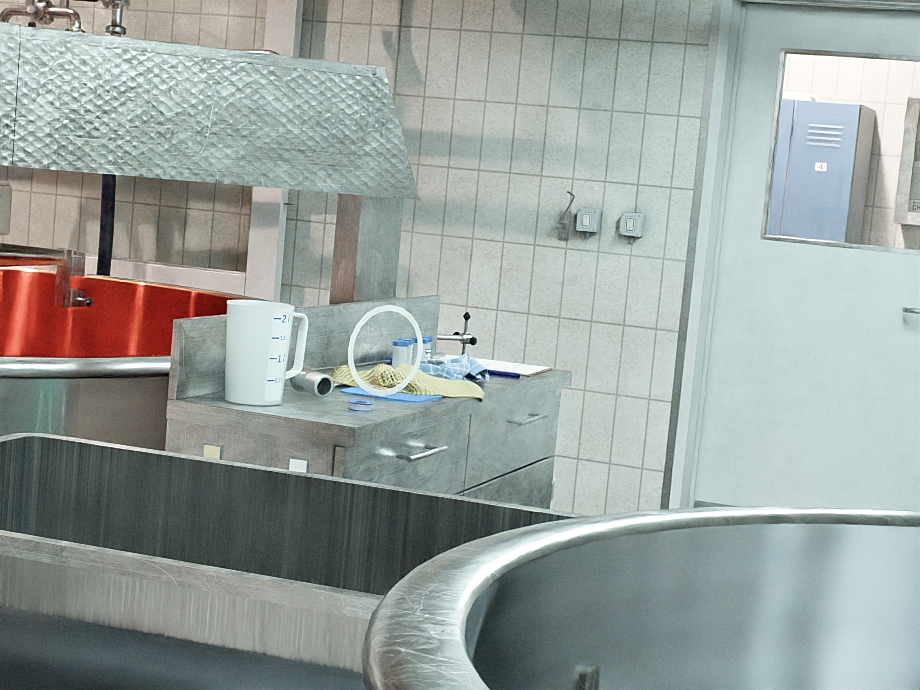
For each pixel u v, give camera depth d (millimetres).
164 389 3697
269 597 2033
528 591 1268
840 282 5948
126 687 2059
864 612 1534
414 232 6339
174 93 4578
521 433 4300
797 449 6038
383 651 979
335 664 2034
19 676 2104
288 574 2745
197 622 2087
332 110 4748
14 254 5076
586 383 6139
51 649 2096
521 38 6143
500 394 4040
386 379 3835
